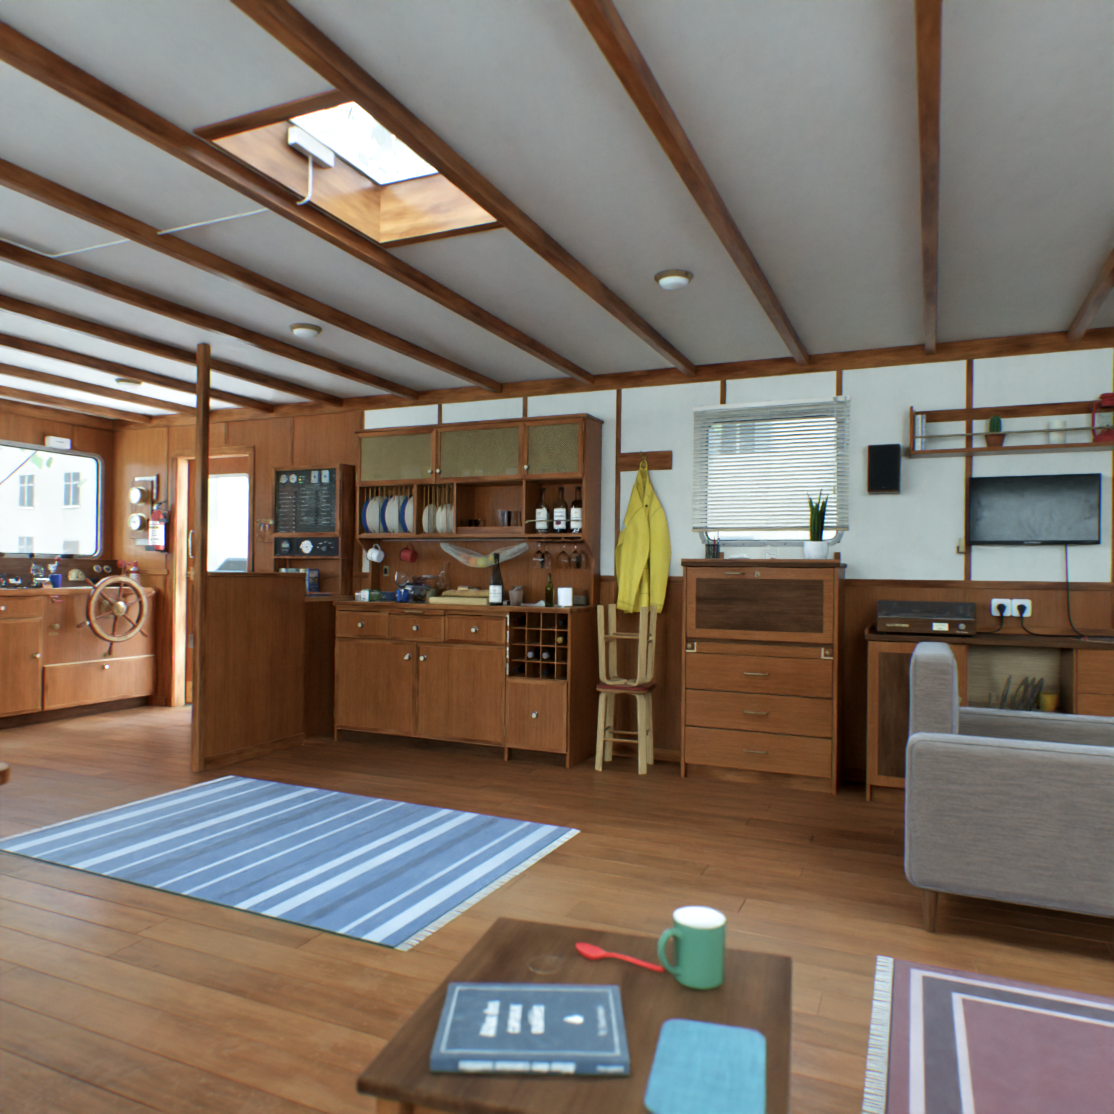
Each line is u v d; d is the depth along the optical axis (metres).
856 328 4.018
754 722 4.272
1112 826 2.299
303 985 2.165
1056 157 2.364
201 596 4.417
